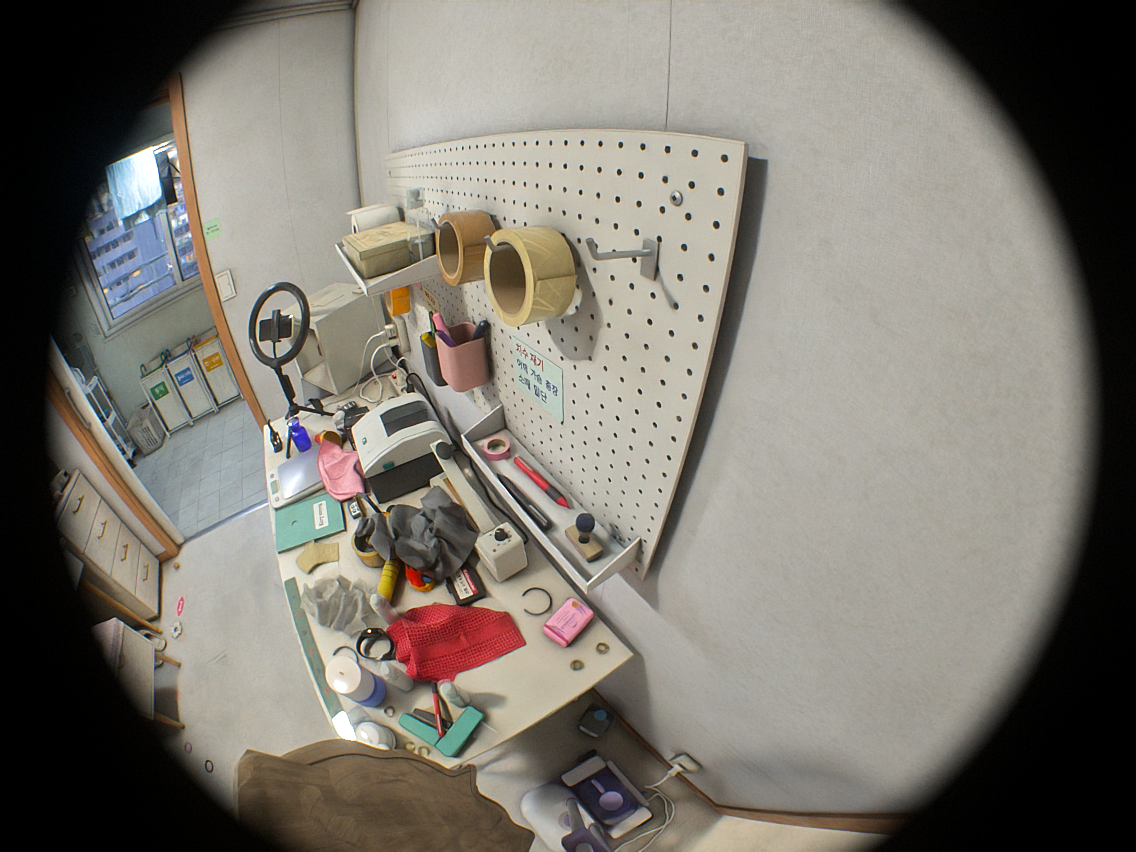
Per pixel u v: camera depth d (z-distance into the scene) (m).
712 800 0.756
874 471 0.224
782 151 0.192
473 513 0.786
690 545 0.435
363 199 1.246
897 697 0.221
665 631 0.565
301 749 0.107
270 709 0.882
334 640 0.616
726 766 0.582
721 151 0.210
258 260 1.132
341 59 0.859
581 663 0.638
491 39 0.342
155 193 0.918
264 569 1.393
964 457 0.158
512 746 0.989
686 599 0.483
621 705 0.974
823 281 0.213
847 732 0.284
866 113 0.132
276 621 1.206
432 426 0.915
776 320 0.255
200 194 0.803
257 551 1.461
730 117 0.206
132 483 1.024
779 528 0.317
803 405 0.261
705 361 0.301
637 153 0.264
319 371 1.384
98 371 1.417
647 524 0.456
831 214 0.187
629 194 0.290
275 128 0.875
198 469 1.810
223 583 1.265
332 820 0.077
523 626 0.700
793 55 0.143
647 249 0.299
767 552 0.338
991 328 0.123
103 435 0.839
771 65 0.159
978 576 0.153
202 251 0.922
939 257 0.139
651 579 0.538
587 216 0.340
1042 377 0.099
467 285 0.624
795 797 0.402
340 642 0.616
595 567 0.500
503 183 0.428
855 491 0.242
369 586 0.732
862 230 0.175
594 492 0.539
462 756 0.476
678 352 0.321
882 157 0.140
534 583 0.779
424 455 0.922
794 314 0.241
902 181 0.137
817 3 0.105
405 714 0.511
